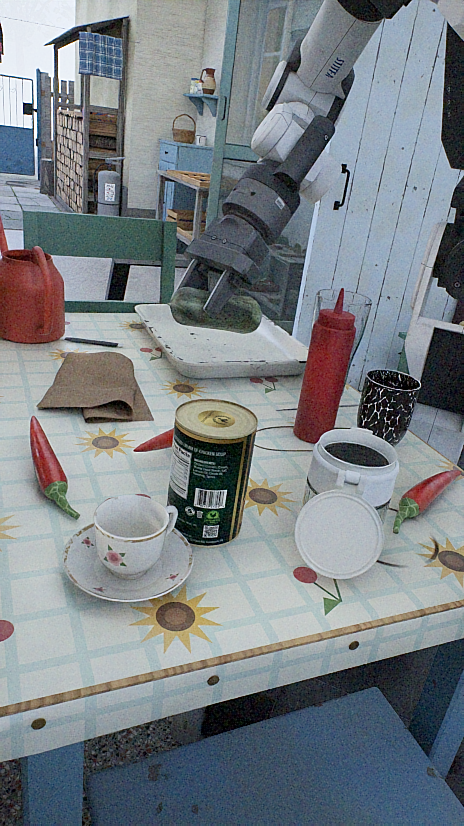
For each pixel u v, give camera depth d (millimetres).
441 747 757
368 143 2222
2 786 1065
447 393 978
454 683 712
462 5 694
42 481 611
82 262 4792
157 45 5307
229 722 1064
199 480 547
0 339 1013
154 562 514
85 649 453
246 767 685
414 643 547
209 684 460
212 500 555
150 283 4452
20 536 561
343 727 748
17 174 9426
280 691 1084
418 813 662
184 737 1095
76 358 919
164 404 861
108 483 660
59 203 7549
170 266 1540
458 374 954
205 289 1902
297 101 983
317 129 766
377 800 669
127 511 544
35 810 515
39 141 9313
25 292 971
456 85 760
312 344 765
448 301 2706
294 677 501
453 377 960
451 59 757
